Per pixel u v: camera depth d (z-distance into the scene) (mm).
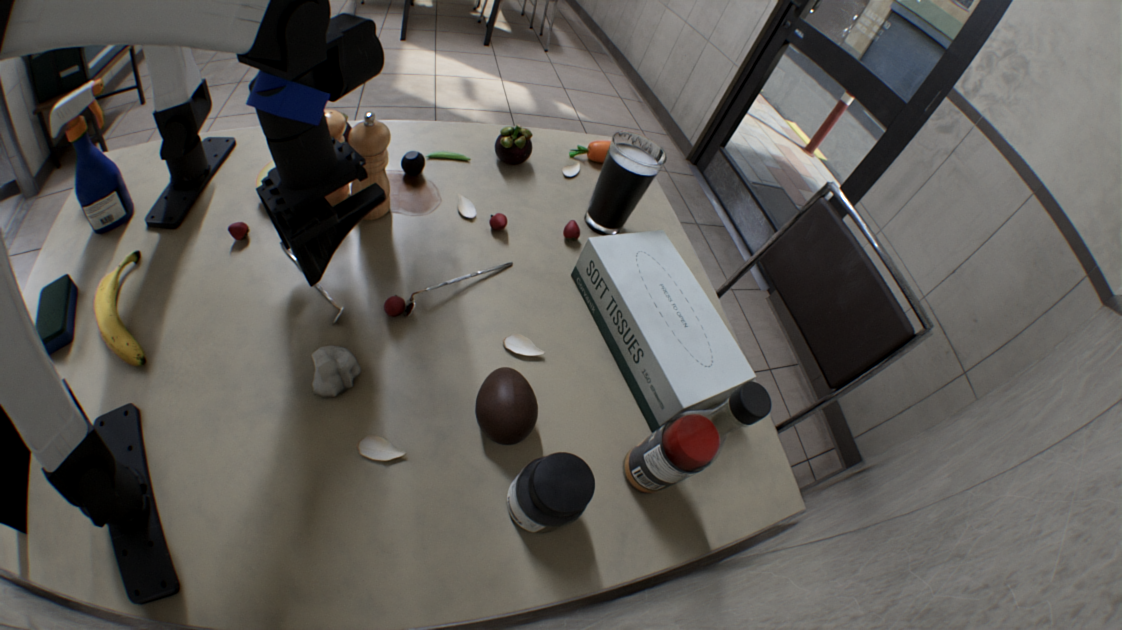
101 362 278
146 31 105
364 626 272
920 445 675
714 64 2027
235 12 152
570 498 309
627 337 473
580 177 687
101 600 156
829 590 155
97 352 280
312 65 235
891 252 1272
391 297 435
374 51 301
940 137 1010
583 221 627
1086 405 130
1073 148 555
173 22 119
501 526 364
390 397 398
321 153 307
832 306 774
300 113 263
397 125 634
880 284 683
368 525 325
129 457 246
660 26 2425
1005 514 105
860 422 1417
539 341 489
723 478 460
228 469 299
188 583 223
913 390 1203
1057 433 138
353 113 1763
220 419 319
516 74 2403
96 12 66
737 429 504
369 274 466
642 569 376
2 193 686
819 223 792
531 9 3346
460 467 383
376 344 424
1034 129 672
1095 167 494
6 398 77
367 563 306
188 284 373
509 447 410
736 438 496
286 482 317
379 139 422
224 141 491
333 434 358
